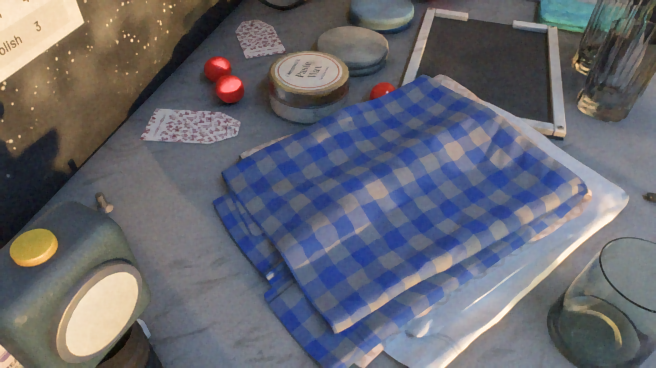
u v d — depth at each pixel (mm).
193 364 365
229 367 364
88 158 525
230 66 615
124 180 501
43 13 423
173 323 388
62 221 218
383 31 728
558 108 586
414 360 359
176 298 404
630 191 506
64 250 207
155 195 487
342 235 417
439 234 425
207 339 379
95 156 526
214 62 602
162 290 409
